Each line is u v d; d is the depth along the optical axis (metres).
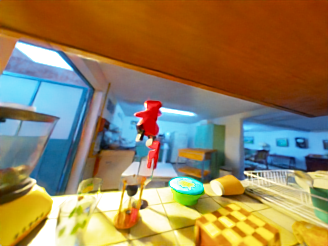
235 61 0.200
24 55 3.341
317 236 0.230
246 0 0.114
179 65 0.221
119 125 3.203
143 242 0.225
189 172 1.732
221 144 2.750
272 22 0.133
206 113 2.776
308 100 0.337
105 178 1.614
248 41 0.159
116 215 0.286
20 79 1.110
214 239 0.177
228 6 0.120
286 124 3.394
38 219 0.238
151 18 0.138
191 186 0.392
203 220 0.215
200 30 0.148
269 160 4.953
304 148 4.008
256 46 0.166
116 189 1.671
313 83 0.249
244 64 0.205
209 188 0.510
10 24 0.160
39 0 0.127
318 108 0.396
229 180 0.467
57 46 0.191
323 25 0.132
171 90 1.614
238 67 0.215
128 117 4.029
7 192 0.194
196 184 0.413
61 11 0.137
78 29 0.160
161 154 3.786
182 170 1.817
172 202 0.377
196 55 0.192
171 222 0.284
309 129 3.946
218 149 2.694
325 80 0.235
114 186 1.640
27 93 1.113
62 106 1.199
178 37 0.161
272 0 0.113
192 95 1.737
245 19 0.131
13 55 3.074
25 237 0.219
